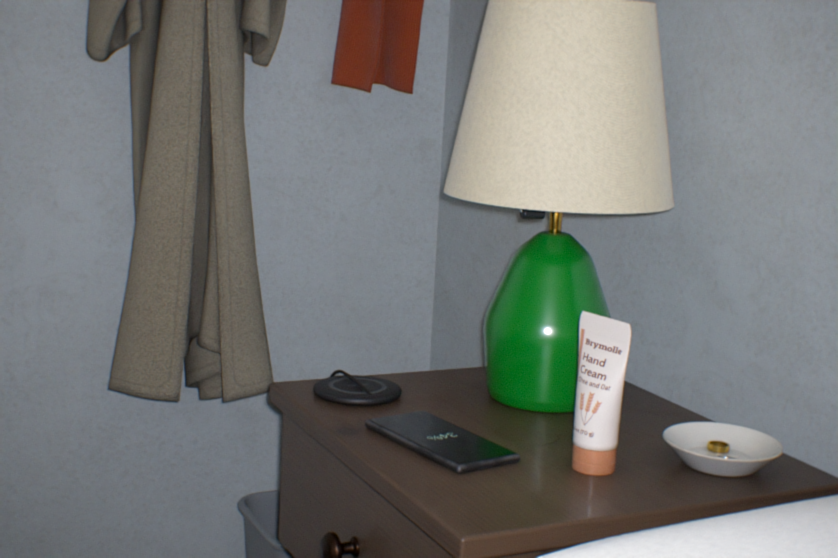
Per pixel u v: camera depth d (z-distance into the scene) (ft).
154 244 5.105
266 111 5.703
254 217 5.777
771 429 4.052
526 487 3.468
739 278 4.169
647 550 2.064
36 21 5.196
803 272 3.895
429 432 3.820
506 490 3.436
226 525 6.019
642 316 4.671
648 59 3.955
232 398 5.237
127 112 5.431
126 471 5.747
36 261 5.387
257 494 5.911
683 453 3.635
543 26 3.870
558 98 3.853
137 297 5.140
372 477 3.580
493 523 3.194
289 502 4.355
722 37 4.204
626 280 4.756
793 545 1.942
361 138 5.932
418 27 5.702
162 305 5.125
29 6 5.173
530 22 3.891
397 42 5.755
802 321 3.907
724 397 4.260
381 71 5.865
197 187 5.083
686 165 4.403
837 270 3.764
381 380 4.367
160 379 5.151
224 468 5.957
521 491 3.435
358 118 5.906
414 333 6.262
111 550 5.790
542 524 3.204
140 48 5.148
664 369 4.559
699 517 3.415
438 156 6.128
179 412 5.803
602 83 3.858
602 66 3.857
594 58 3.850
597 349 3.591
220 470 5.950
